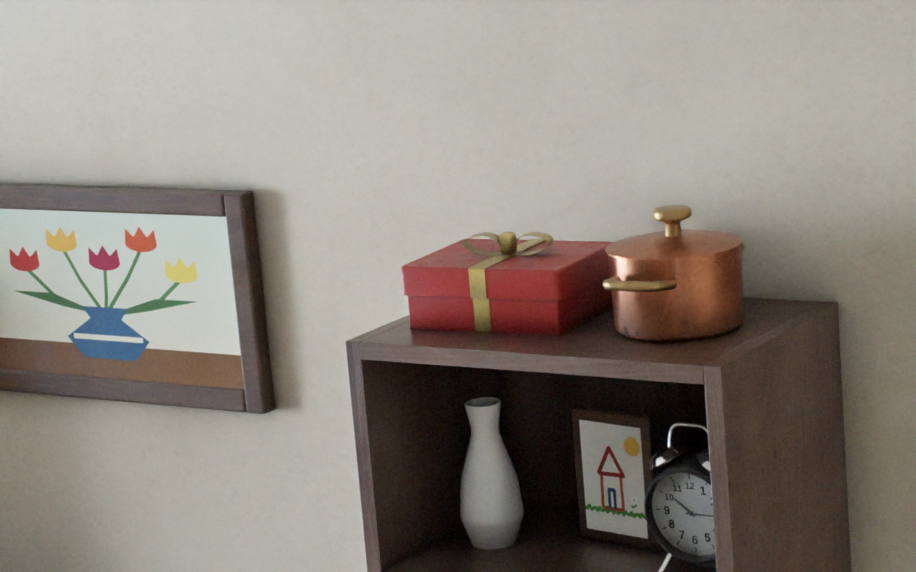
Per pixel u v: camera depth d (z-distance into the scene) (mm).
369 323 2753
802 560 2387
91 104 2904
